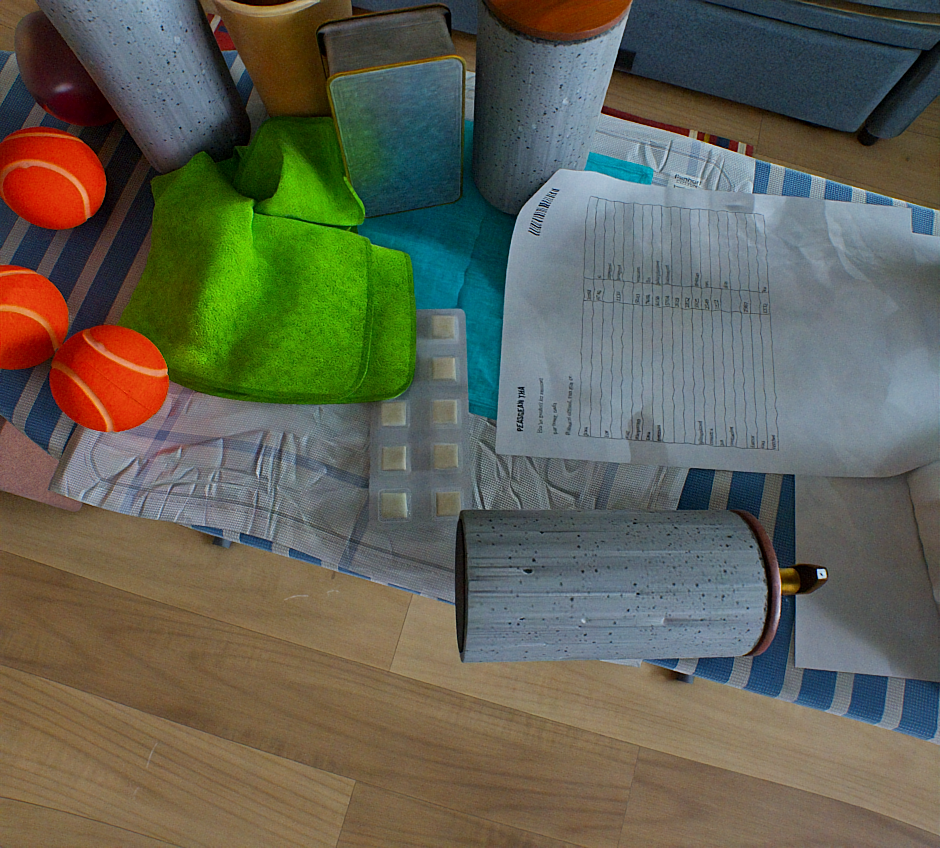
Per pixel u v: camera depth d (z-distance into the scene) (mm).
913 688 399
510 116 386
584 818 1179
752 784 1201
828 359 454
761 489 430
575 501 423
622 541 338
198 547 1286
